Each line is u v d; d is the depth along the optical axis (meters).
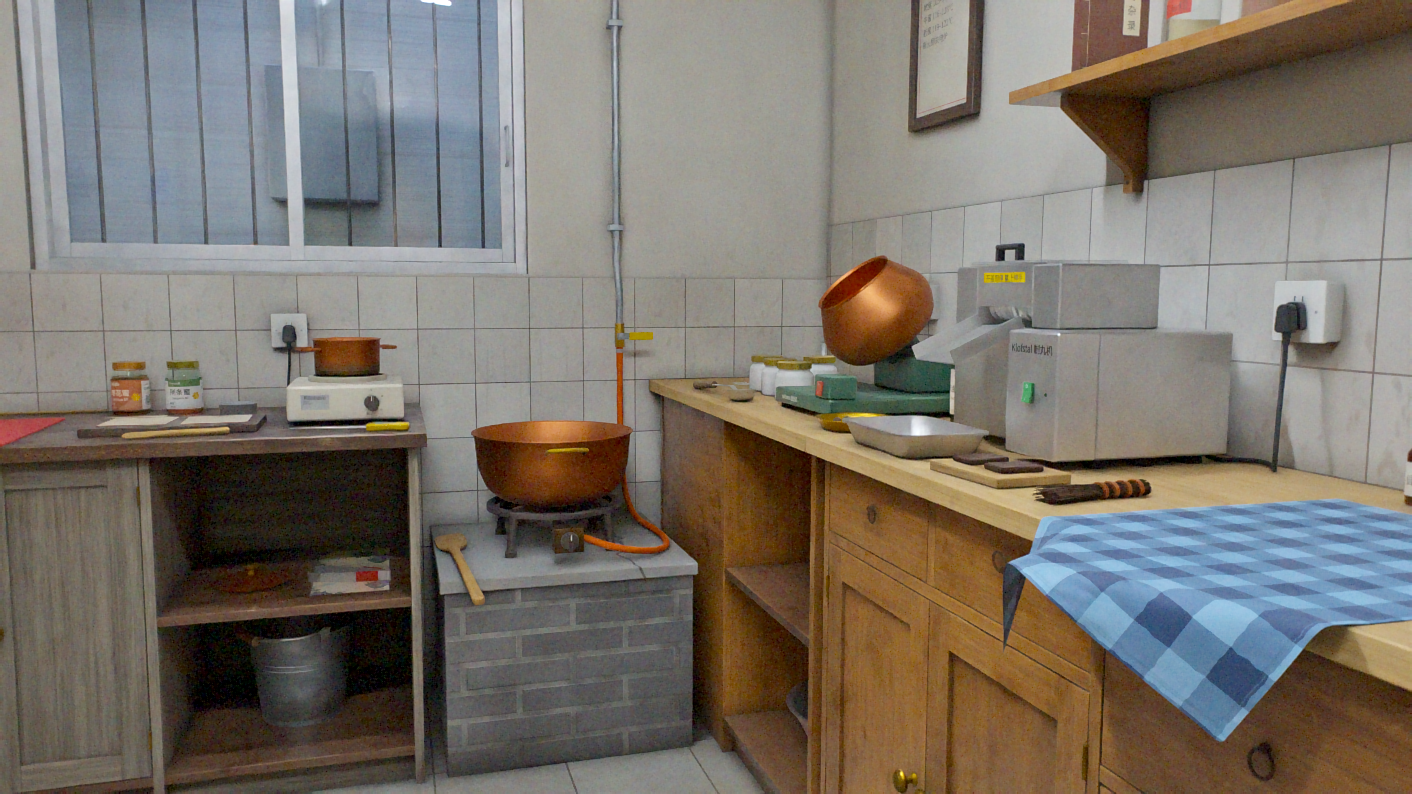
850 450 1.687
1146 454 1.520
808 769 1.974
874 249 2.816
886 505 1.632
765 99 3.025
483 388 2.872
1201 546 1.057
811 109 3.068
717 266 3.034
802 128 3.066
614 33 2.834
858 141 2.910
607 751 2.474
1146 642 0.887
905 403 2.082
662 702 2.501
